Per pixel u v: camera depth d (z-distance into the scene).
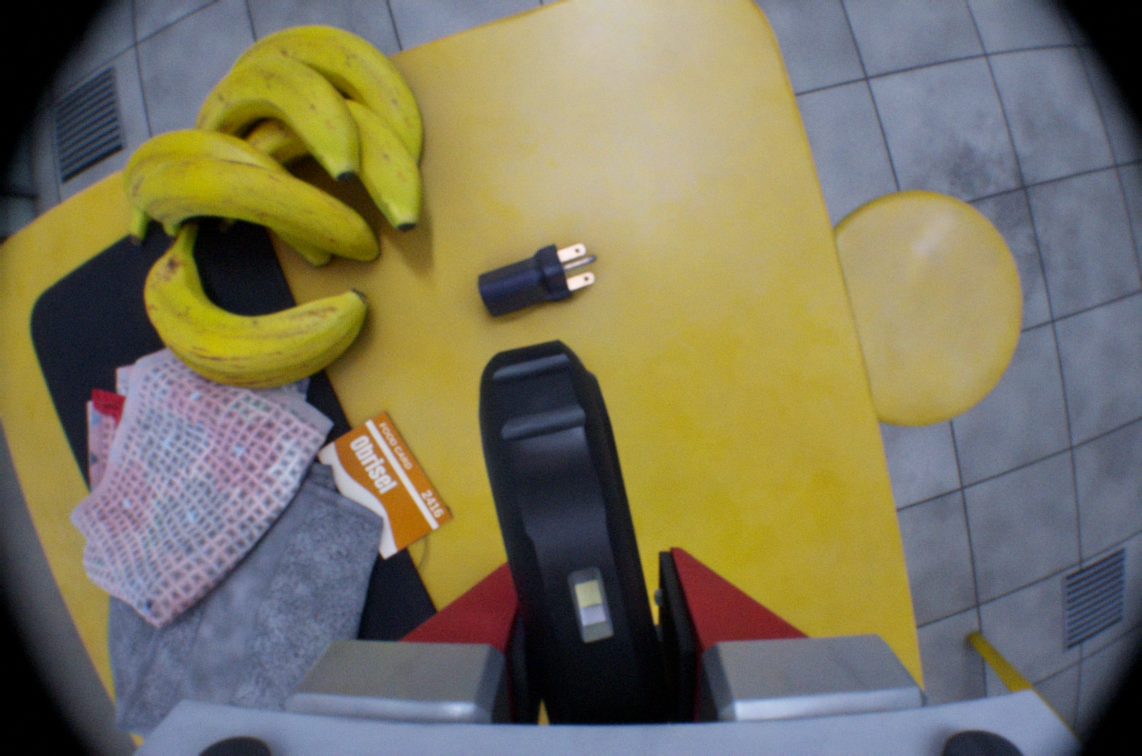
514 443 0.060
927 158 1.039
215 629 0.300
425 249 0.339
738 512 0.355
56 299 0.341
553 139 0.330
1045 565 1.134
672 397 0.347
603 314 0.342
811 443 0.349
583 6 0.321
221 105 0.288
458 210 0.336
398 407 0.350
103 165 1.060
